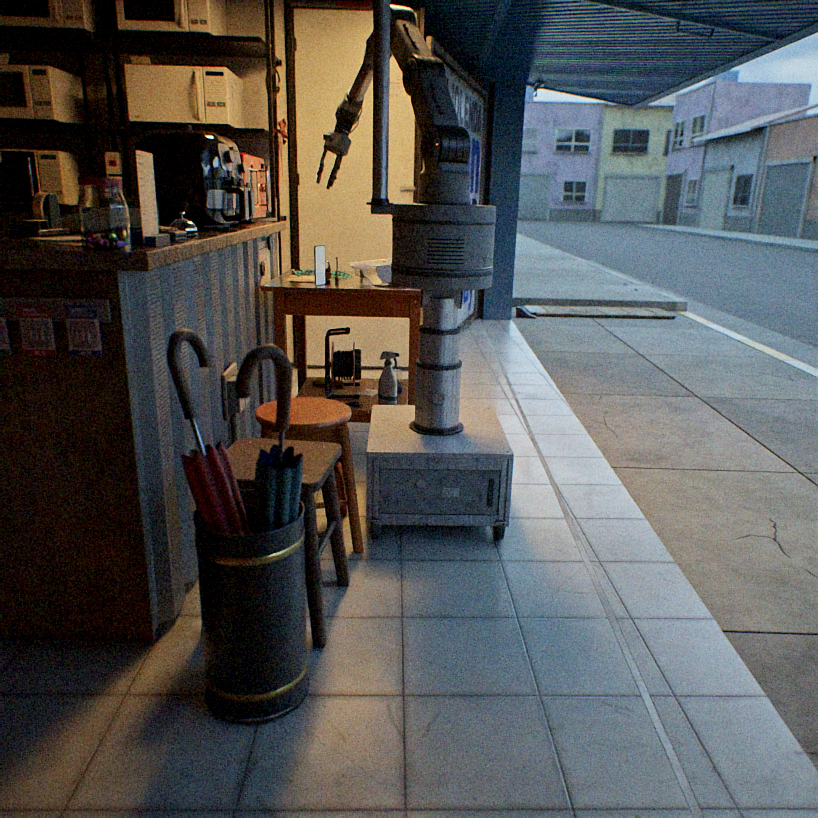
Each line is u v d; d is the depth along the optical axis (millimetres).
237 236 2376
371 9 4072
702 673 1742
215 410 2317
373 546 2335
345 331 3215
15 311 1549
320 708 1592
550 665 1759
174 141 2292
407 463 2288
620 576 2184
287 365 1314
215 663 1519
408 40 2354
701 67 4433
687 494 2813
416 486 2317
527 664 1760
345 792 1370
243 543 1411
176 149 2293
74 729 1513
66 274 1541
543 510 2636
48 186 3905
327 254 4476
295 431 2127
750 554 2342
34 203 1973
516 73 5744
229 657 1494
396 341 4652
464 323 6294
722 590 2119
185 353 1936
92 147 4289
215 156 2342
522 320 6777
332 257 4482
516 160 6363
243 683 1509
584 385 4440
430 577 2153
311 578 1766
